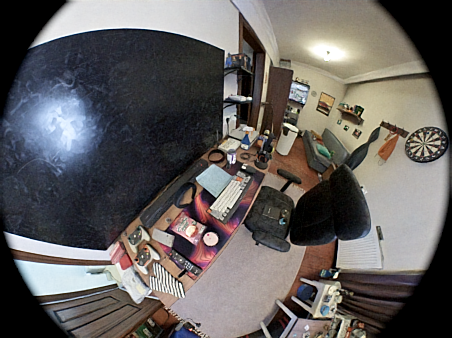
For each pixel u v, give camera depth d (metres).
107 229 0.177
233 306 0.274
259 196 0.783
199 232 0.362
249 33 0.323
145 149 0.319
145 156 0.332
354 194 0.137
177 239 0.355
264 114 2.121
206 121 0.580
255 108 1.712
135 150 0.276
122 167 0.241
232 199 0.498
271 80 1.372
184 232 0.356
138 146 0.282
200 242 0.357
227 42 0.310
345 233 0.108
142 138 0.284
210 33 0.193
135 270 0.195
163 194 0.468
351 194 0.153
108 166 0.181
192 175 0.568
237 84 0.741
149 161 0.362
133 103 0.180
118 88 0.104
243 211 0.472
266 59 0.894
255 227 0.603
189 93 0.357
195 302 0.295
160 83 0.217
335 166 1.039
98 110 0.083
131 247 0.235
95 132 0.101
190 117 0.456
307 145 1.965
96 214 0.133
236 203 0.489
